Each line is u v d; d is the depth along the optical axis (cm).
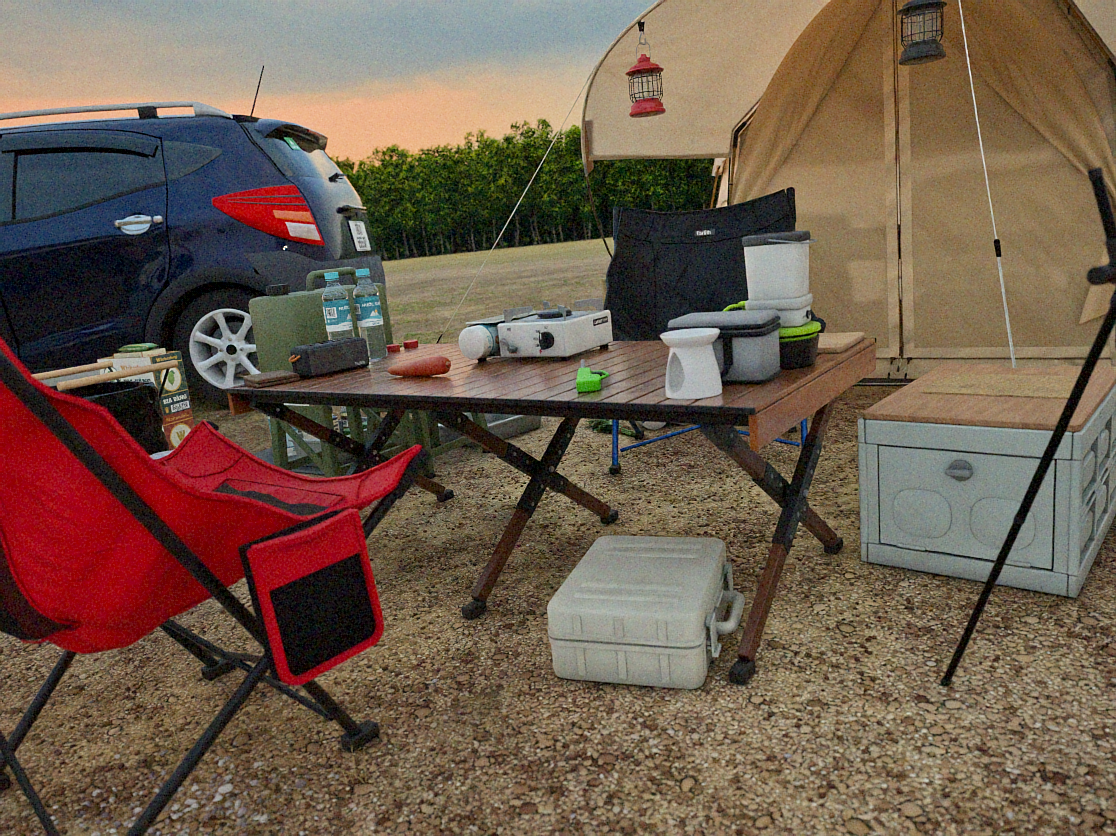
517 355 181.5
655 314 274.7
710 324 132.4
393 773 116.1
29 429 83.5
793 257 136.5
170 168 413.7
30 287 416.6
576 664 134.2
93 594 93.8
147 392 254.9
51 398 79.9
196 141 417.8
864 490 164.8
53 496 87.4
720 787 106.4
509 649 148.0
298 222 424.1
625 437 289.7
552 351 176.1
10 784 122.1
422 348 224.5
